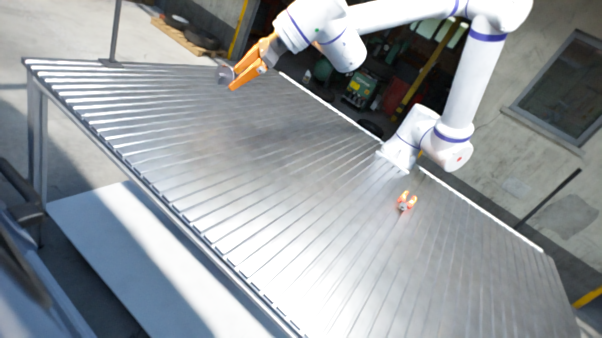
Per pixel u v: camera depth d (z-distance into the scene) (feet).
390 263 2.960
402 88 19.317
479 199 10.827
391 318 2.460
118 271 3.902
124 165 2.684
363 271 2.760
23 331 0.556
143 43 12.041
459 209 4.829
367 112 18.588
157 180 2.504
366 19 3.038
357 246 2.947
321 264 2.544
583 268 9.778
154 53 11.735
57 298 1.465
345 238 2.965
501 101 9.812
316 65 17.708
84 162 6.044
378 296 2.537
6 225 1.671
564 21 8.622
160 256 4.319
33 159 3.579
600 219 9.270
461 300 2.984
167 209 2.505
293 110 5.113
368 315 2.331
